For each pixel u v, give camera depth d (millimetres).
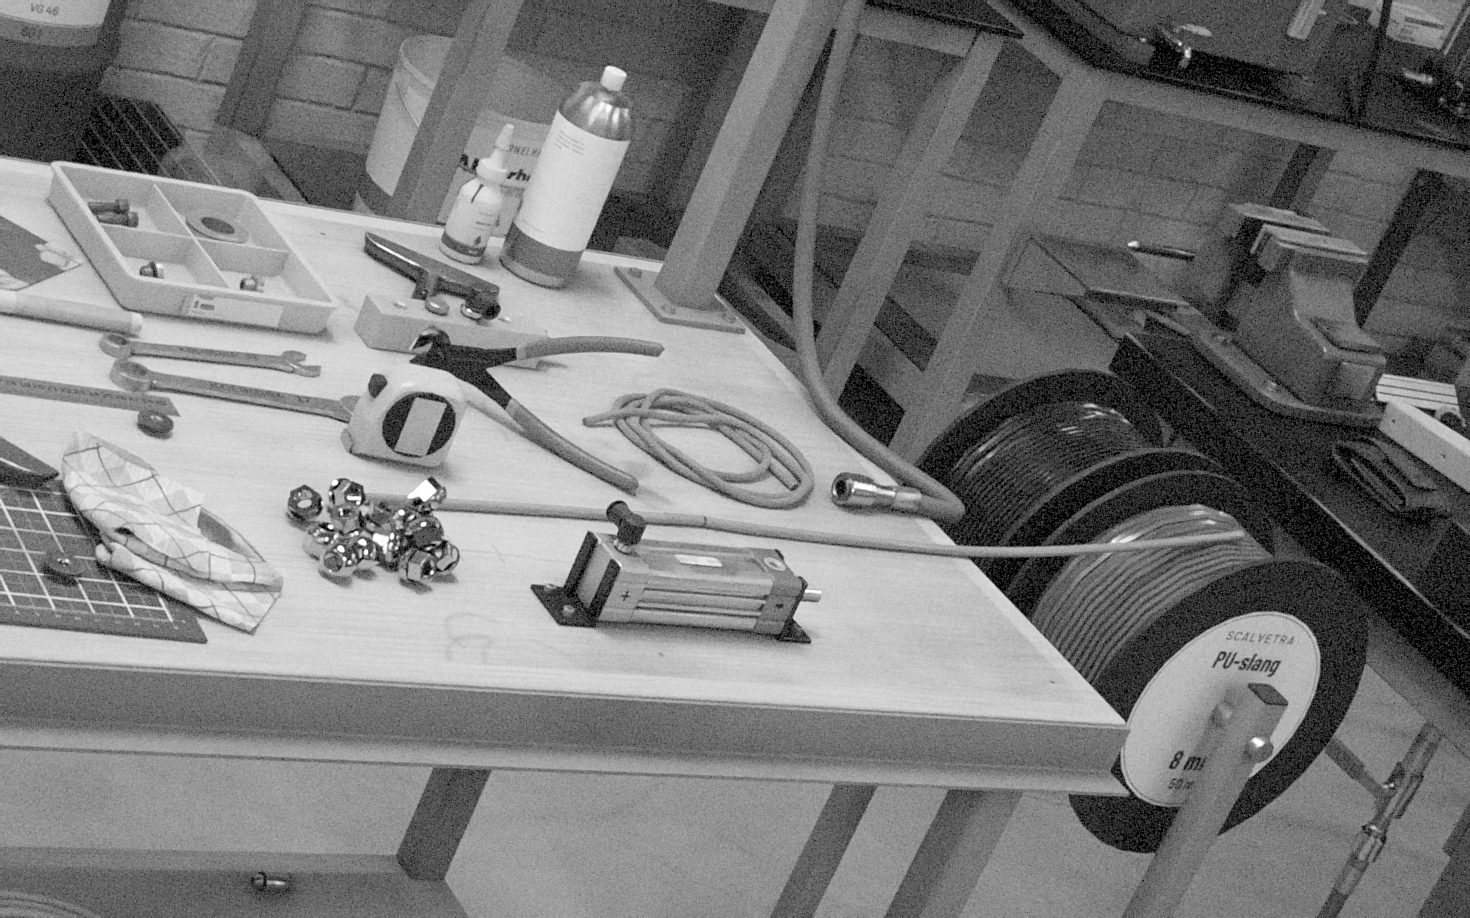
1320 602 2683
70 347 2254
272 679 1966
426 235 2708
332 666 2005
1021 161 5607
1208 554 2673
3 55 4028
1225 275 3229
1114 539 2694
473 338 2498
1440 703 2846
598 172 2667
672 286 2777
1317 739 2786
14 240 2370
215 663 1952
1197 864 2714
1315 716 2766
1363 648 2746
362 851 3522
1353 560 2902
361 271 2583
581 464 2411
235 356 2336
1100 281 4673
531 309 2655
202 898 2886
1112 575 2672
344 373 2397
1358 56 5364
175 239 2433
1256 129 4880
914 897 2469
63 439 2129
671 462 2474
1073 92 4674
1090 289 4632
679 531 2386
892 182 4700
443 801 3015
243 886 2928
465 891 3533
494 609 2159
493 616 2149
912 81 5389
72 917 2770
